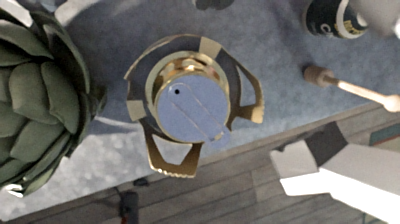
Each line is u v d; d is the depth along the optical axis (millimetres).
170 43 205
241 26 214
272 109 257
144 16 192
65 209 1214
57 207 1199
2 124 104
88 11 181
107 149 230
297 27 227
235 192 1452
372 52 260
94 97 204
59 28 157
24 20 174
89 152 226
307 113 271
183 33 204
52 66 139
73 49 128
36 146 120
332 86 265
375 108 1470
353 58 257
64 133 144
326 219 1795
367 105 1433
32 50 120
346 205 1786
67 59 169
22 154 113
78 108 153
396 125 1560
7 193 223
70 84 149
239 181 1424
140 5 188
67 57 167
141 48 201
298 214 1688
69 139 159
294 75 247
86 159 229
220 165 1342
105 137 224
